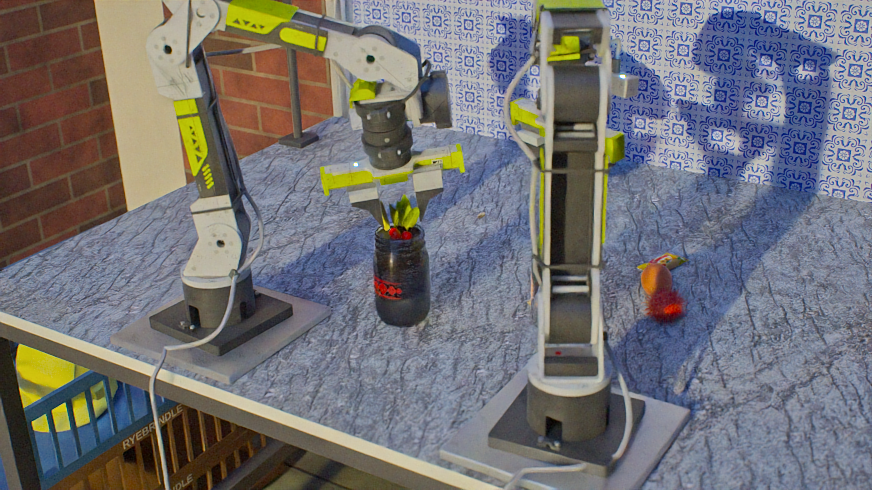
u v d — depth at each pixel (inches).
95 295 63.95
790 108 73.69
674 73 77.18
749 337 57.41
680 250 67.30
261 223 57.46
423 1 86.13
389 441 49.77
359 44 51.45
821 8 70.18
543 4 46.05
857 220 70.66
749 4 72.55
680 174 78.90
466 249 68.30
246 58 102.35
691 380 53.75
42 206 111.04
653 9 76.24
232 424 96.23
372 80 52.16
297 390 53.92
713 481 46.46
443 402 52.58
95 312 62.01
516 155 83.44
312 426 51.52
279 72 100.69
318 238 70.44
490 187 77.63
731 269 64.73
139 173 117.40
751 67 74.07
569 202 46.37
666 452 48.42
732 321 59.02
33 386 86.61
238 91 104.54
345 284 64.35
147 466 93.31
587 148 43.34
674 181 77.70
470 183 78.44
